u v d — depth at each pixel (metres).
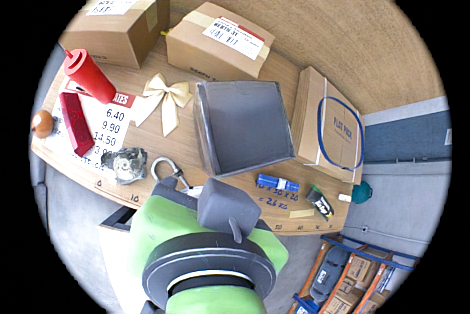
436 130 0.351
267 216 0.389
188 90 0.328
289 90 0.456
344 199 0.476
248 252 0.051
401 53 0.209
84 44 0.158
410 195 1.008
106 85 0.215
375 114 0.565
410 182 1.062
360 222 1.604
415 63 0.195
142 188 0.282
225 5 0.309
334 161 0.435
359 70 0.378
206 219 0.068
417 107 0.339
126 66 0.278
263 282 0.054
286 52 0.448
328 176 0.497
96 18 0.129
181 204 0.087
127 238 0.264
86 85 0.159
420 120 0.401
